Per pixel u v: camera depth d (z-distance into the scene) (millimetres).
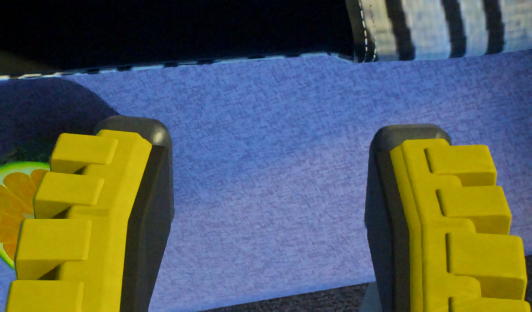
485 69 374
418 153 223
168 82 423
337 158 415
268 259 454
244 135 424
